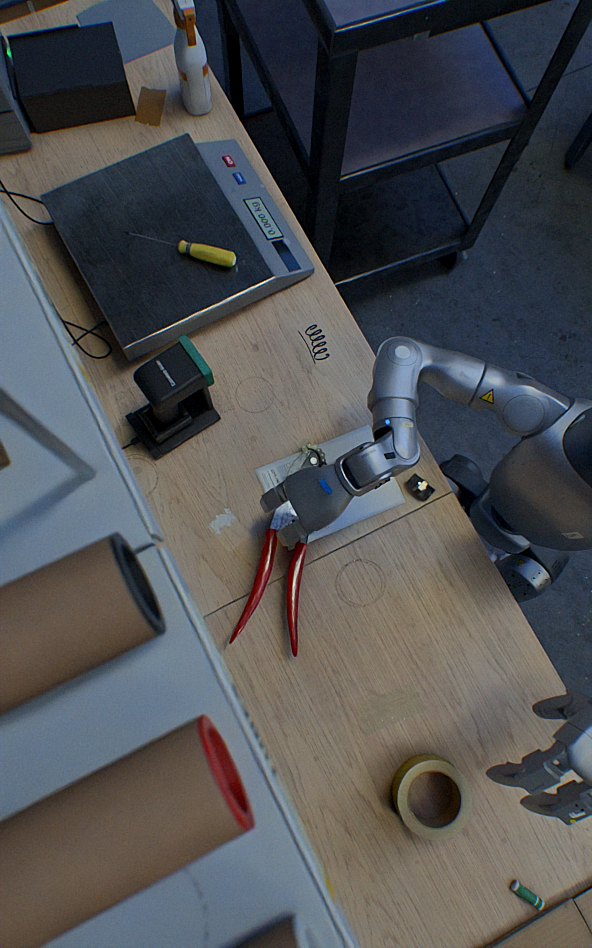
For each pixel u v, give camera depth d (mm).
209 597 1017
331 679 997
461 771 976
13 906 249
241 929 298
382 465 812
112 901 261
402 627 1019
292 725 980
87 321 1111
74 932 295
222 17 1649
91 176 1088
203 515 1045
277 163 2006
